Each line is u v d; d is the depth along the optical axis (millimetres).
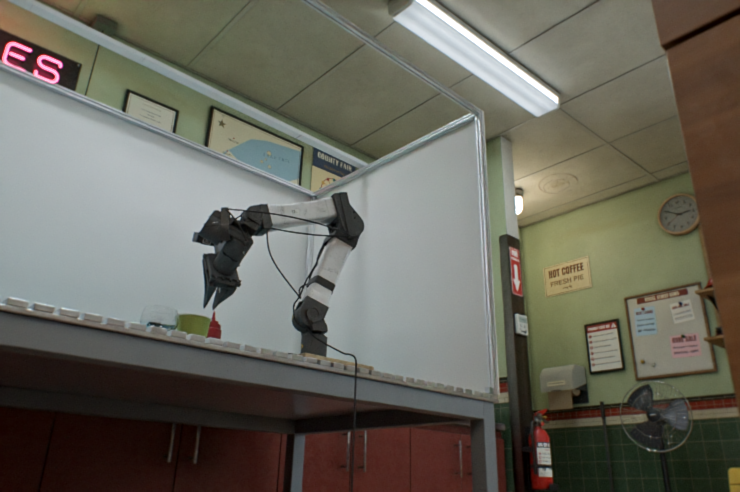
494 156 4016
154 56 3350
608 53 3261
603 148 4149
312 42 3238
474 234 1962
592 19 3032
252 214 1465
